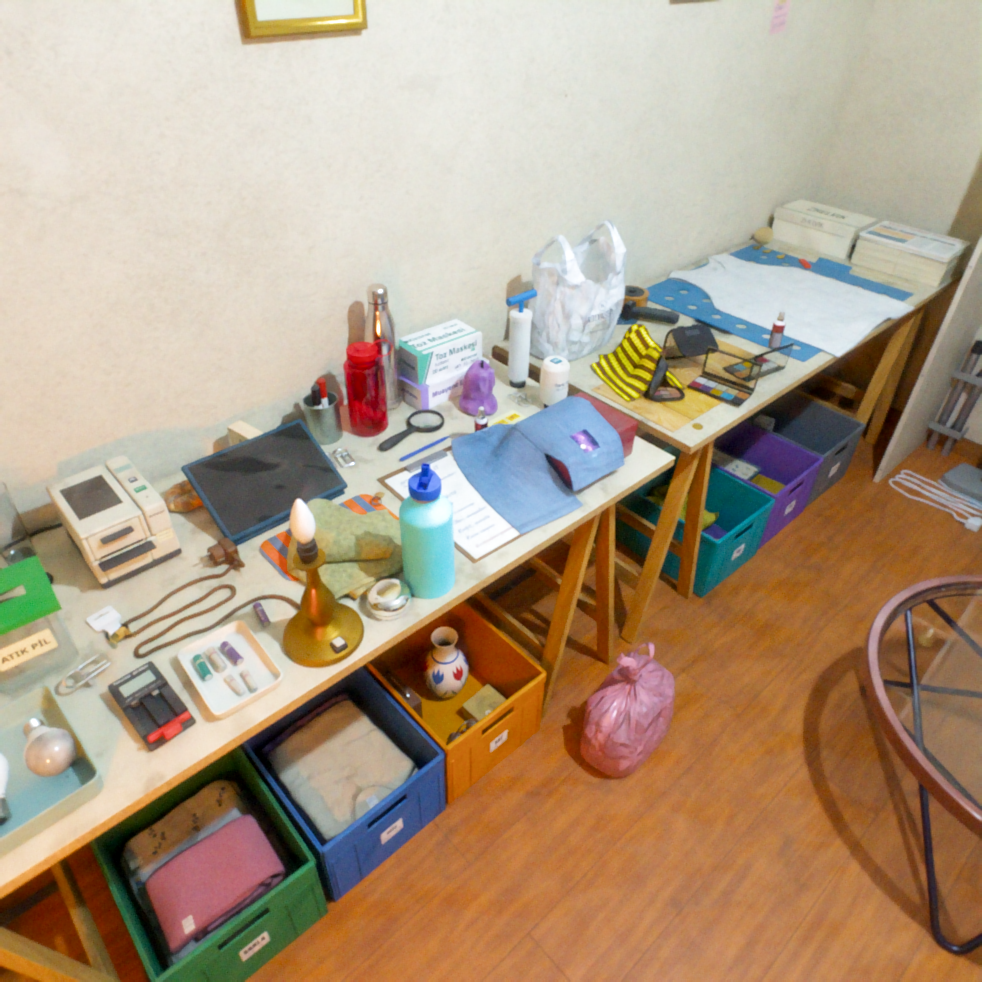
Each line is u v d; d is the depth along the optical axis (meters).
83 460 1.391
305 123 1.373
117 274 1.274
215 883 1.430
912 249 2.381
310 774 1.650
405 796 1.652
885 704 1.503
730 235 2.628
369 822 1.485
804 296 2.283
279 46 1.276
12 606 1.045
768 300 2.254
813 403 2.780
